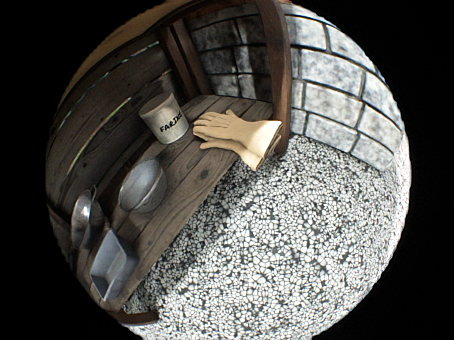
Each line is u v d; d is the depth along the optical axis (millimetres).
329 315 224
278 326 278
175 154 493
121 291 251
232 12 309
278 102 445
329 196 496
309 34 259
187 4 151
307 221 474
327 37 230
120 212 416
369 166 491
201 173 413
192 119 596
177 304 399
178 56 535
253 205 569
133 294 433
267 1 135
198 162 448
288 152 665
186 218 353
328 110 480
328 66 330
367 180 464
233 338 277
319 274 355
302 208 507
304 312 285
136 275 280
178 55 532
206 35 476
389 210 340
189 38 502
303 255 413
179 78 634
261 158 361
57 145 274
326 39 242
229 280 430
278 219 511
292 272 392
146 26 222
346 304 216
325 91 424
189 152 478
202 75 698
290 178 590
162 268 501
